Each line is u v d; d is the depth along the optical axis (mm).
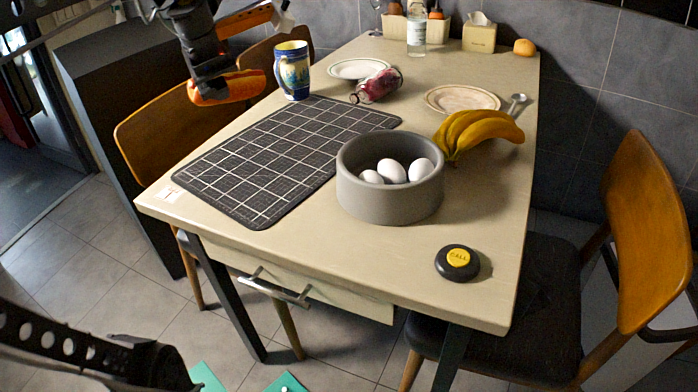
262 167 716
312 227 586
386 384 1105
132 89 1001
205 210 631
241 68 1112
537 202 1653
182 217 621
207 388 516
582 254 872
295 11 1543
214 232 593
